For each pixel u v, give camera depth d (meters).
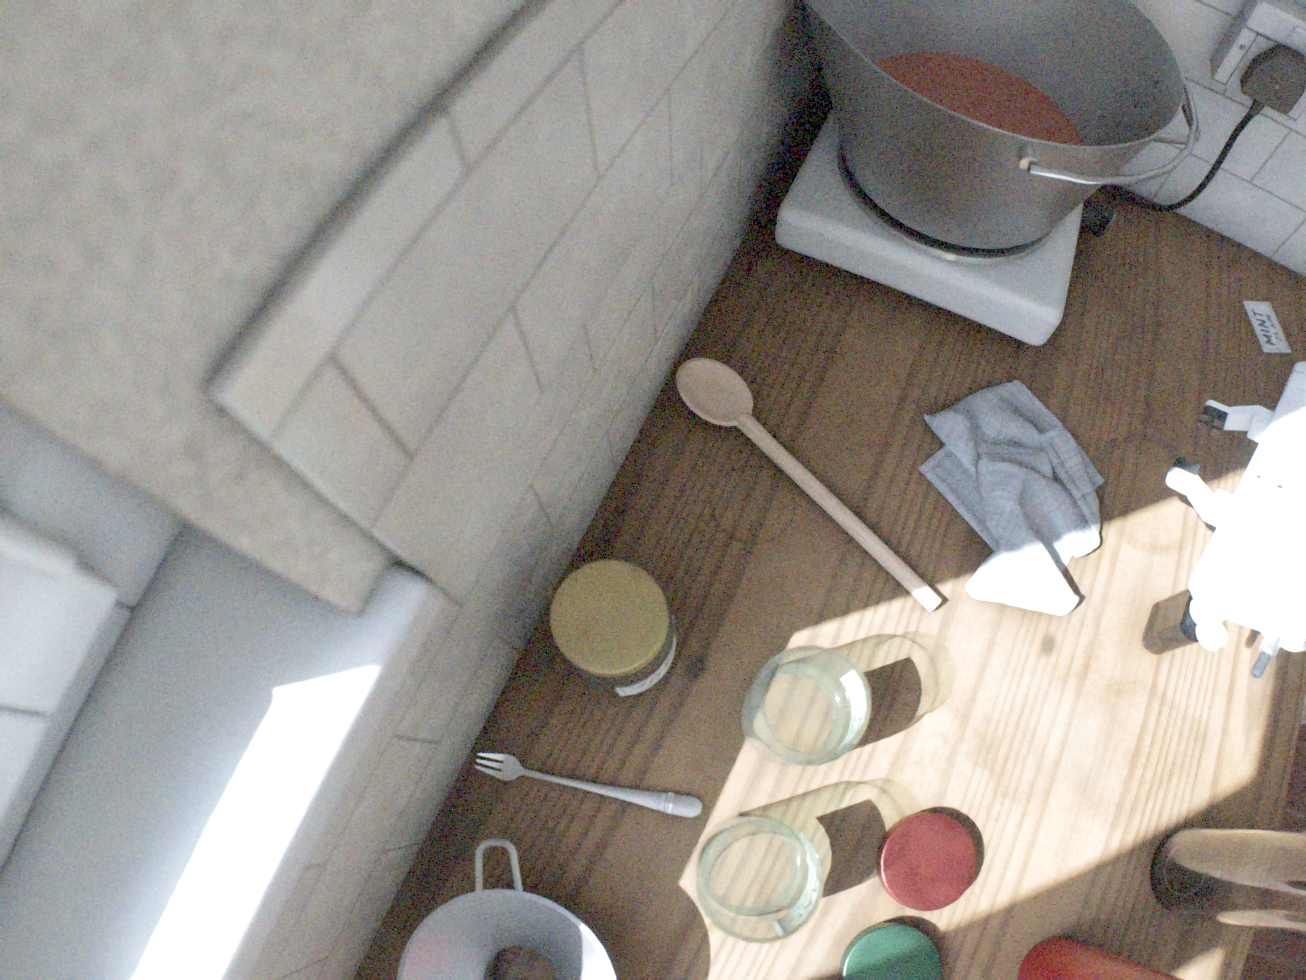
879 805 0.461
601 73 0.278
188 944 0.236
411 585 0.295
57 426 0.130
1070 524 0.512
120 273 0.132
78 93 0.105
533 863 0.453
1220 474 0.545
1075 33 0.519
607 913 0.439
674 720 0.490
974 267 0.557
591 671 0.401
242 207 0.157
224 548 0.303
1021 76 0.579
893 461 0.560
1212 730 0.464
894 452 0.563
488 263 0.263
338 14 0.155
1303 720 1.047
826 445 0.566
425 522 0.299
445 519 0.316
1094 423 0.568
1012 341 0.600
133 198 0.127
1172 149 0.605
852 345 0.601
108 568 0.268
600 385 0.442
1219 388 0.578
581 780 0.475
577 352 0.385
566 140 0.277
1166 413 0.570
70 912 0.238
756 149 0.560
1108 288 0.622
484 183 0.238
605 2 0.254
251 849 0.252
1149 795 0.450
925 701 0.488
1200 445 0.557
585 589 0.419
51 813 0.255
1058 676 0.489
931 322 0.609
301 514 0.228
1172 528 0.529
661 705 0.494
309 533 0.237
